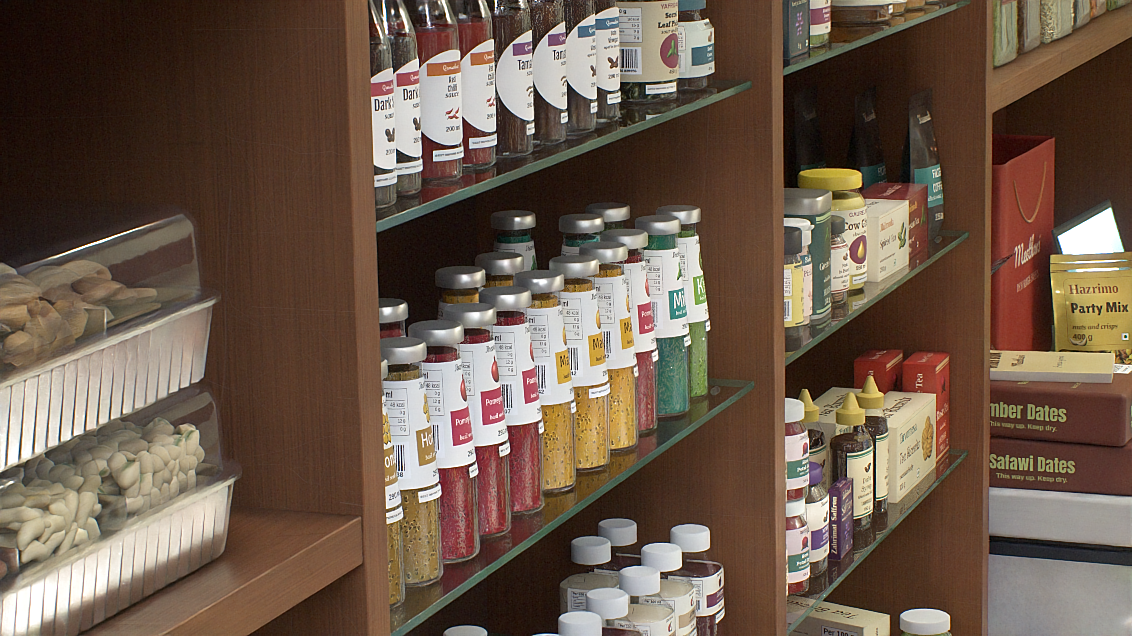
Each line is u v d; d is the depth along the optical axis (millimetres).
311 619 1965
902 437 3456
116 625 1702
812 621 3621
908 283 3689
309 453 1941
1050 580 3829
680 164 2803
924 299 3685
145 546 1729
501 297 2307
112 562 1698
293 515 1939
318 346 1922
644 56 2580
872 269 3312
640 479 2885
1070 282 4051
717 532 2865
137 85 1935
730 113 2773
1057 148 5132
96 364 1676
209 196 1931
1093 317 4049
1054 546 3823
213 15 1903
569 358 2455
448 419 2186
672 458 2867
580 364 2455
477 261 2479
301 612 1967
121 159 1951
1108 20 4471
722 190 2792
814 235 3087
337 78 1878
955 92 3617
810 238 3056
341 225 1898
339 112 1882
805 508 3128
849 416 3298
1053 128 5128
